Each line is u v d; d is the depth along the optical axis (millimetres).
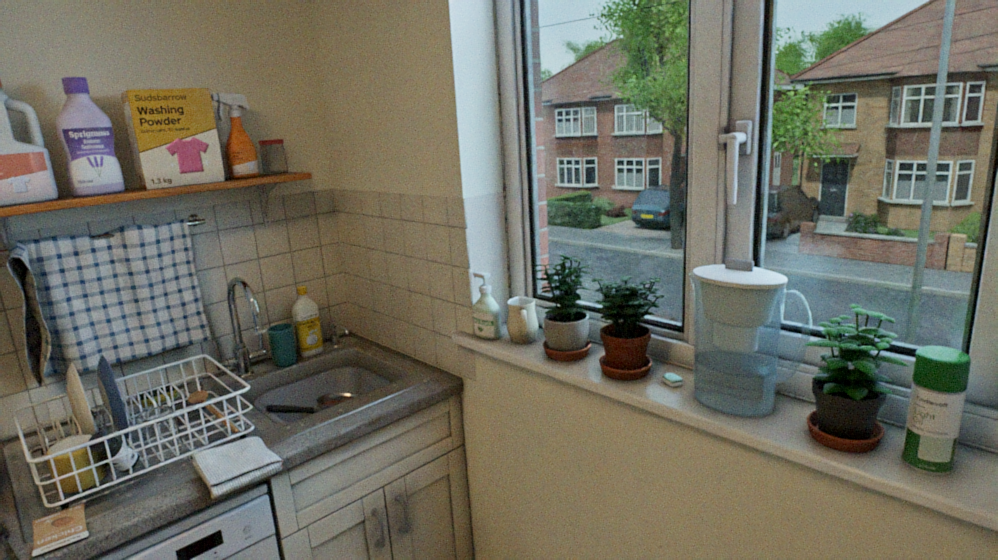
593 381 1213
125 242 1457
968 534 806
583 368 1277
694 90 1114
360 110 1688
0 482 1224
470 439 1647
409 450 1540
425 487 1598
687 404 1091
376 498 1480
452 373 1640
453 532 1698
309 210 1863
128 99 1373
